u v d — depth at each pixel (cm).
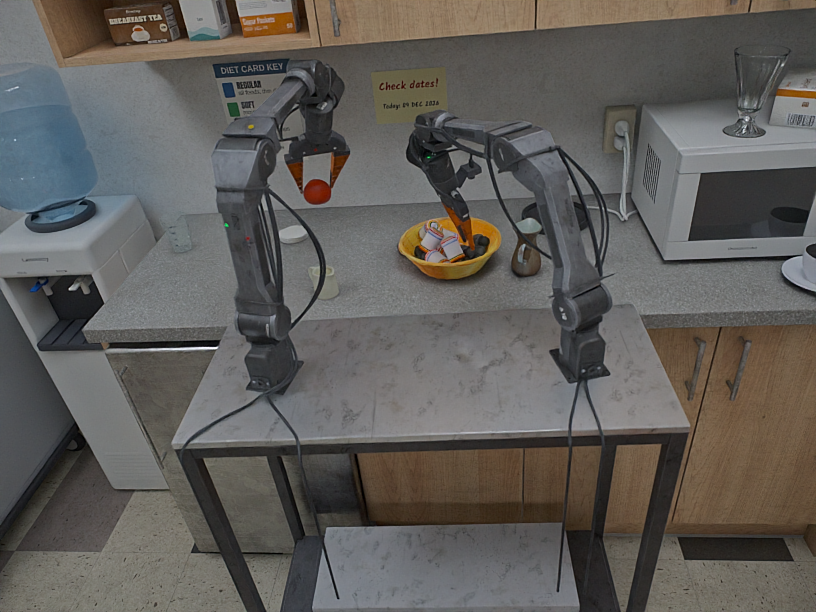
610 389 104.5
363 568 150.4
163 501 213.9
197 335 139.8
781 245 137.2
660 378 105.7
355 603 143.1
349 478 165.0
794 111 132.0
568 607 138.7
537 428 98.6
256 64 163.6
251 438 102.3
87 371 184.5
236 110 171.2
